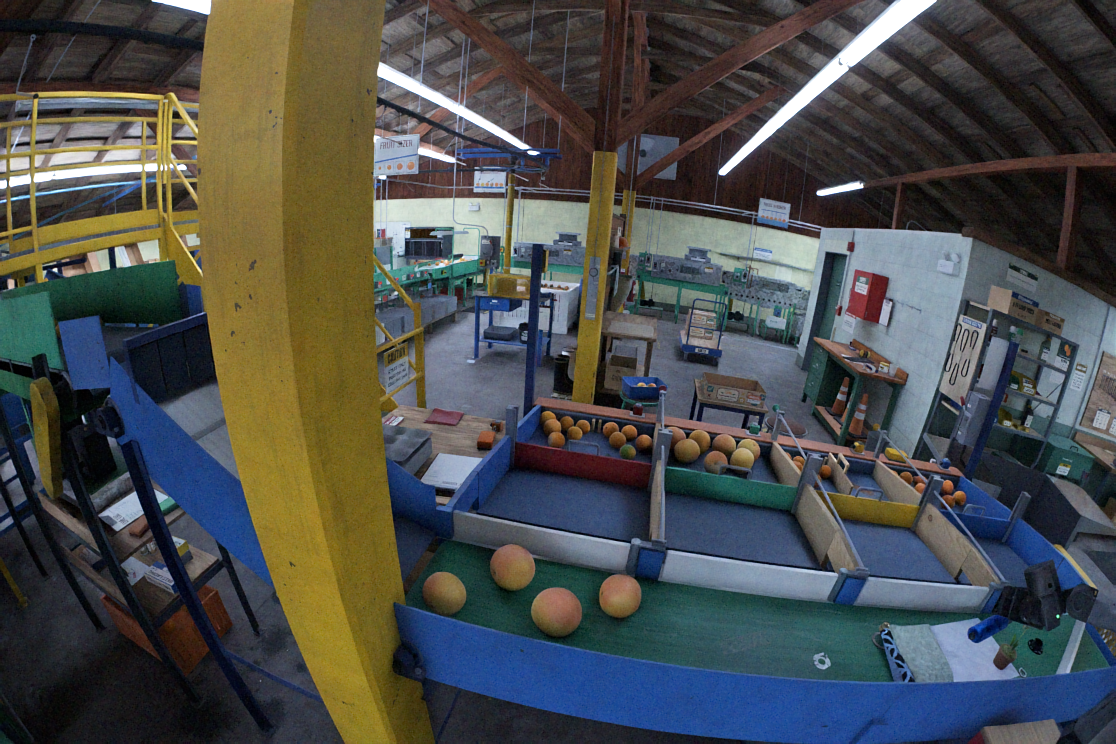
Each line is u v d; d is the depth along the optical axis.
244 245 0.467
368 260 0.617
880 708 0.733
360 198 0.559
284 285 0.479
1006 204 4.177
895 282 4.112
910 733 0.754
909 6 1.250
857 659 0.876
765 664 0.886
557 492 1.600
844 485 1.713
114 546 1.216
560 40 5.619
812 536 1.371
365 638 0.768
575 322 8.692
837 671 0.851
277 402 0.554
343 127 0.479
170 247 2.375
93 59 2.049
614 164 3.428
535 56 6.309
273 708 1.565
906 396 3.820
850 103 4.800
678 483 1.648
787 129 7.354
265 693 1.621
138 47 2.321
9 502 1.528
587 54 5.621
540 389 5.220
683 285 9.182
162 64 2.842
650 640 0.954
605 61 3.040
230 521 0.910
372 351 0.679
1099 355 2.555
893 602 1.015
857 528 1.490
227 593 2.092
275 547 0.689
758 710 0.793
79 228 1.685
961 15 1.824
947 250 3.083
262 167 0.420
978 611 0.959
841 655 0.892
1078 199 2.107
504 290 5.698
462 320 8.289
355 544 0.710
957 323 3.019
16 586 1.485
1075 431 2.937
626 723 0.887
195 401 1.046
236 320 0.516
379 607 0.814
